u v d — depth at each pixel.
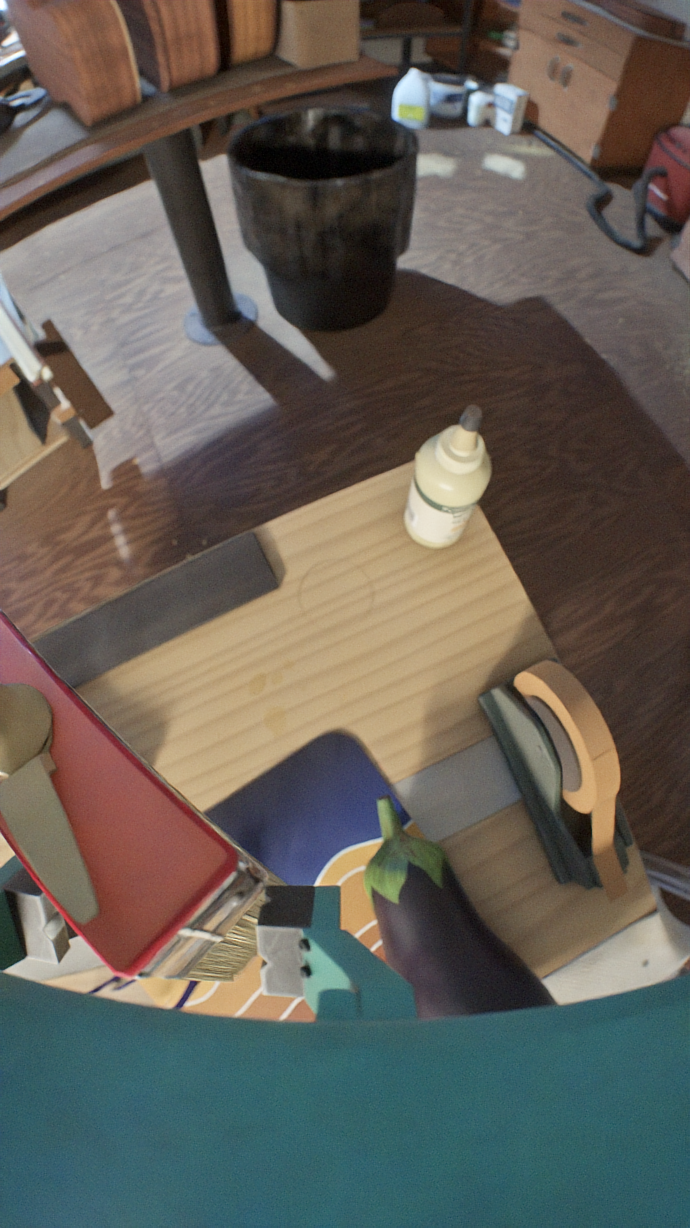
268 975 0.087
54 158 0.623
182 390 1.418
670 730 1.191
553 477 1.325
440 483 0.358
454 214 1.534
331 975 0.076
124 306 1.500
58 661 0.458
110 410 1.277
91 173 1.706
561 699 0.324
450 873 0.370
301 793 0.434
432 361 1.403
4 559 1.349
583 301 1.442
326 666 0.454
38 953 0.090
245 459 1.365
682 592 1.254
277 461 1.360
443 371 1.396
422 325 1.430
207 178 1.632
